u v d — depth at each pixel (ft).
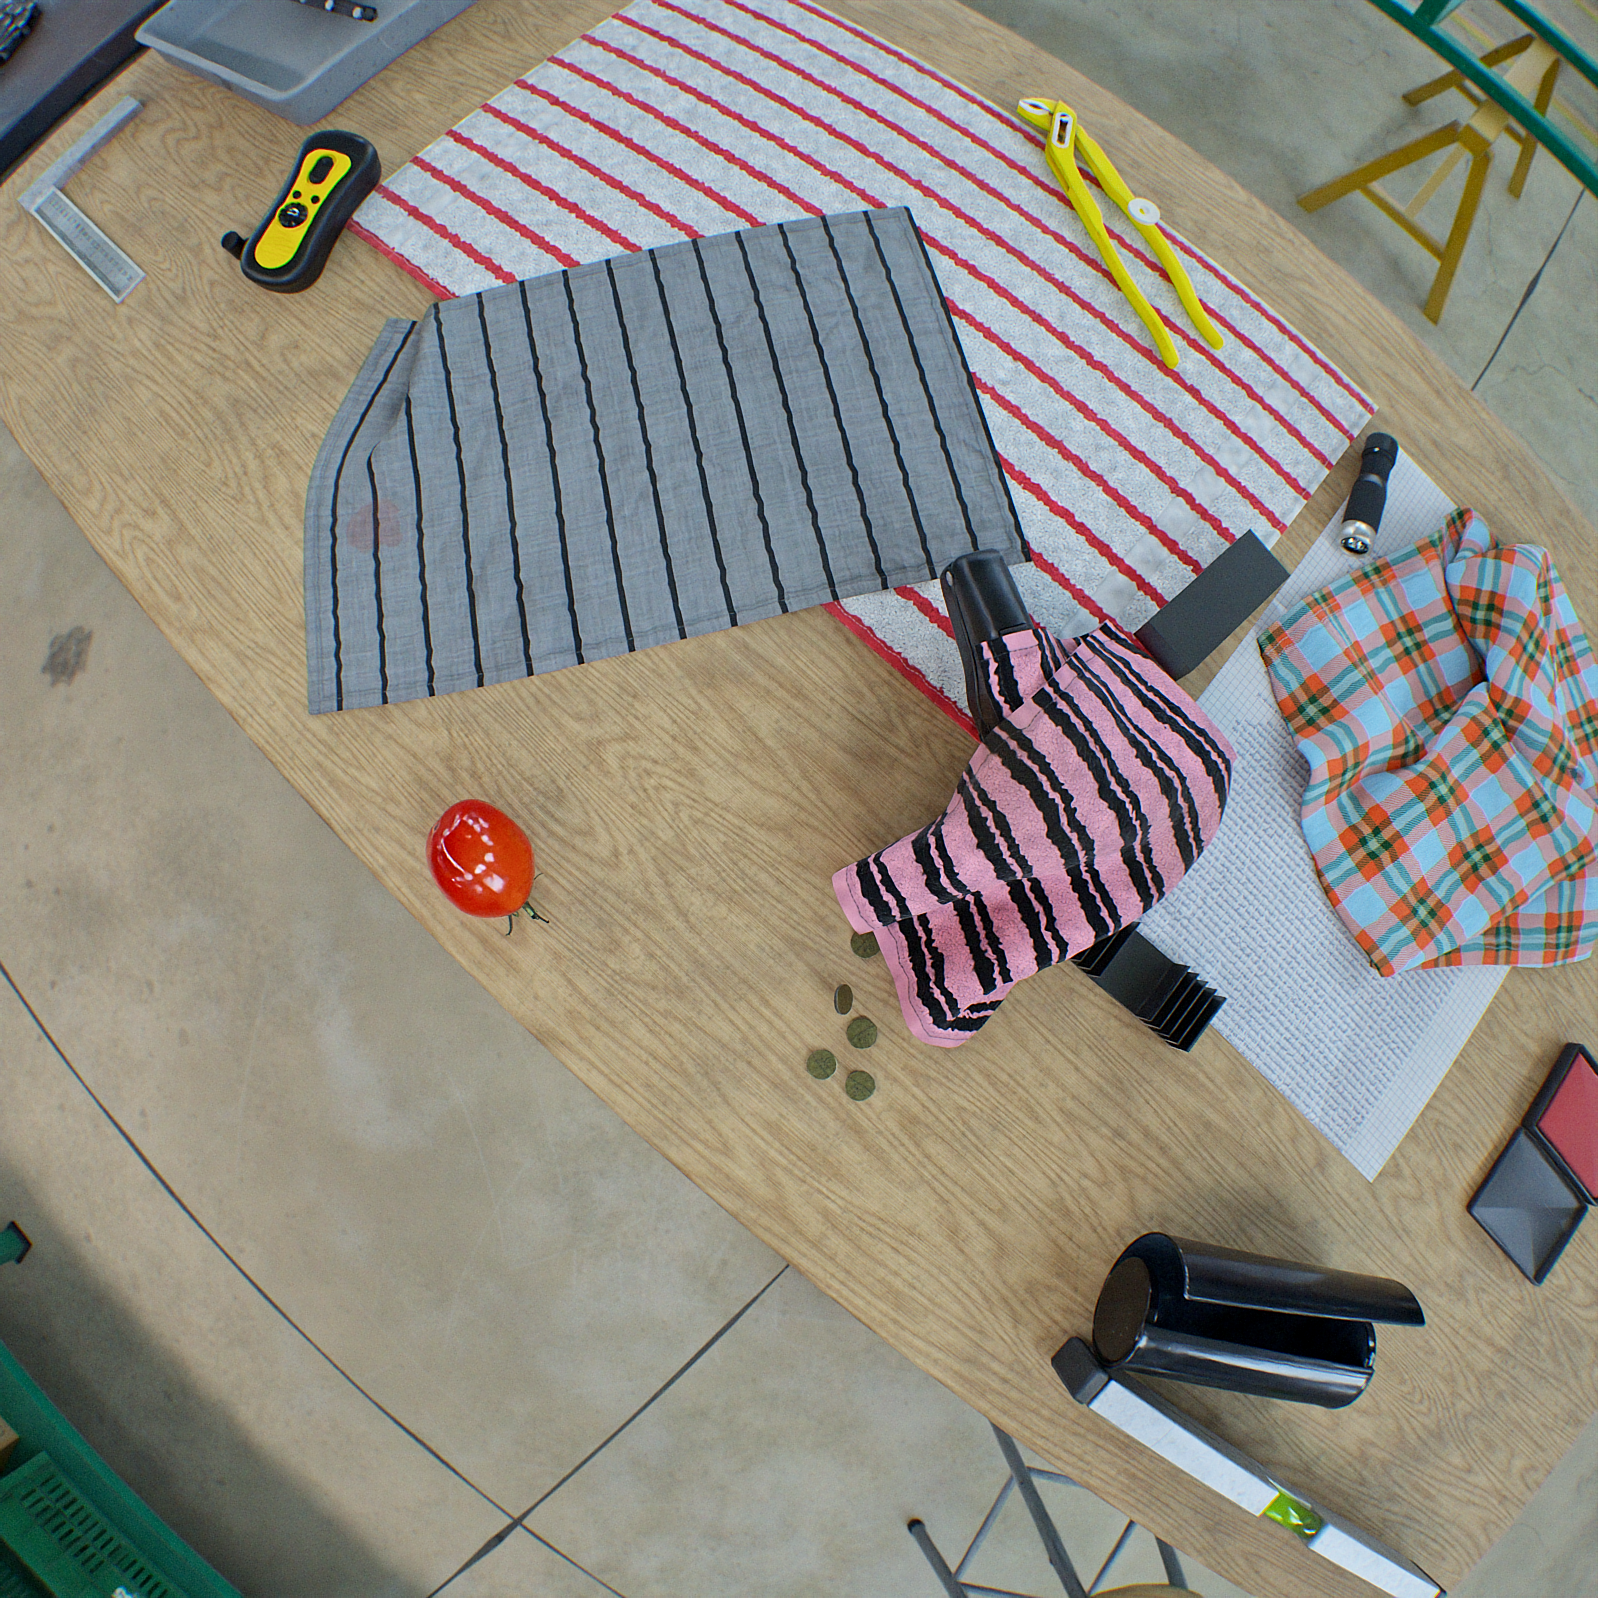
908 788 1.695
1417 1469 1.557
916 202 1.828
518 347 1.760
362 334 1.778
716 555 1.726
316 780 1.672
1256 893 1.689
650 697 1.703
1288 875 1.694
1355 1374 1.379
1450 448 1.817
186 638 1.696
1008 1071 1.645
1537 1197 1.622
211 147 1.845
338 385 1.763
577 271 1.784
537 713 1.695
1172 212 1.862
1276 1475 1.551
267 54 1.881
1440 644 1.720
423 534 1.724
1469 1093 1.655
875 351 1.775
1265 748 1.720
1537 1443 1.561
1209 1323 1.590
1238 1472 1.406
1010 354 1.787
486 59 1.879
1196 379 1.795
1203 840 1.579
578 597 1.716
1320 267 1.862
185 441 1.745
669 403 1.751
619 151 1.830
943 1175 1.622
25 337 1.776
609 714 1.698
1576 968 1.690
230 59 1.881
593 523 1.733
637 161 1.827
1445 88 4.867
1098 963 1.631
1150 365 1.795
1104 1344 1.488
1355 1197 1.628
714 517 1.727
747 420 1.750
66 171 1.807
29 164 1.850
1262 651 1.733
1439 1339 1.594
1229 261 1.851
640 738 1.694
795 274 1.792
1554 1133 1.603
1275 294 1.845
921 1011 1.584
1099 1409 1.420
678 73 1.864
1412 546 1.711
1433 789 1.608
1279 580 1.660
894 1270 1.601
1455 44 3.421
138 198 1.826
